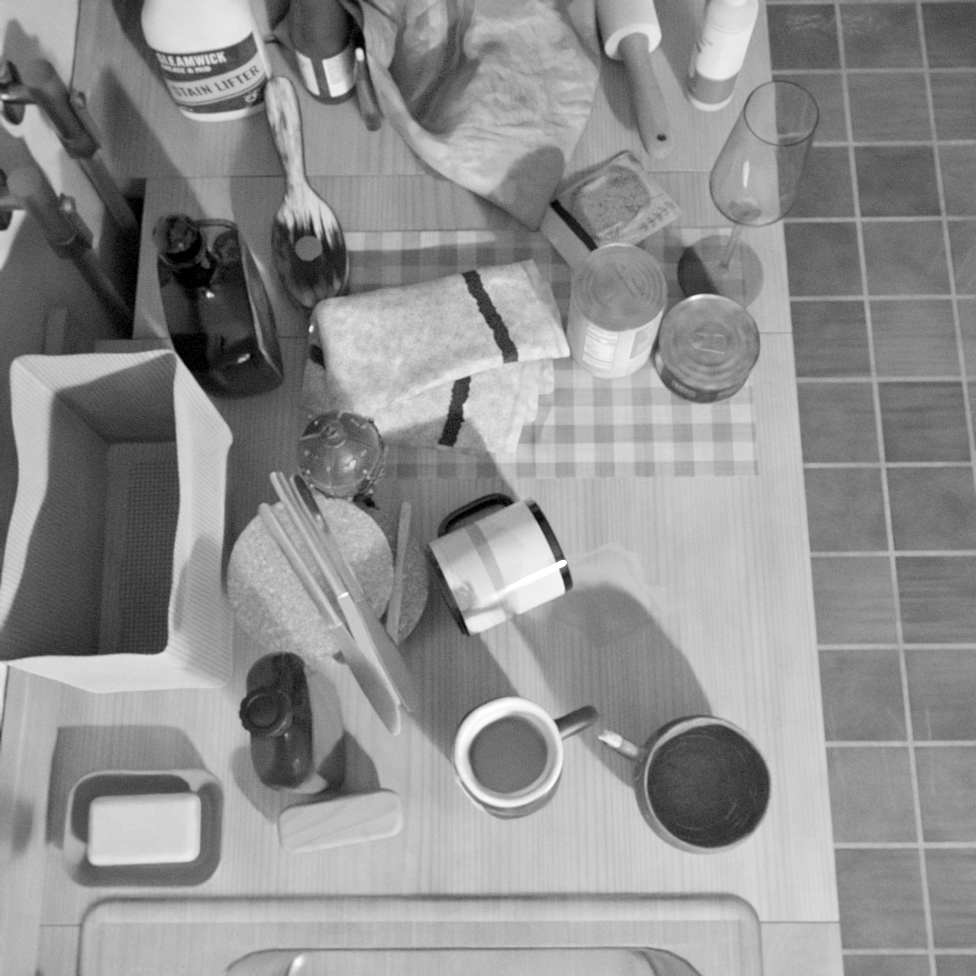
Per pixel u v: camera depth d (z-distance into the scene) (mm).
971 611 1877
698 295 987
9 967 841
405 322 993
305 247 1010
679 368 972
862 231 2064
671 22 1110
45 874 907
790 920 891
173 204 1064
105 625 960
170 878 894
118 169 1075
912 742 1825
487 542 893
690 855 904
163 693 944
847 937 1747
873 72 2153
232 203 1064
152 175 1073
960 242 2055
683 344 978
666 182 1063
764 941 887
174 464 996
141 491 990
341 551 908
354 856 907
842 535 1914
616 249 933
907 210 2074
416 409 982
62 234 896
